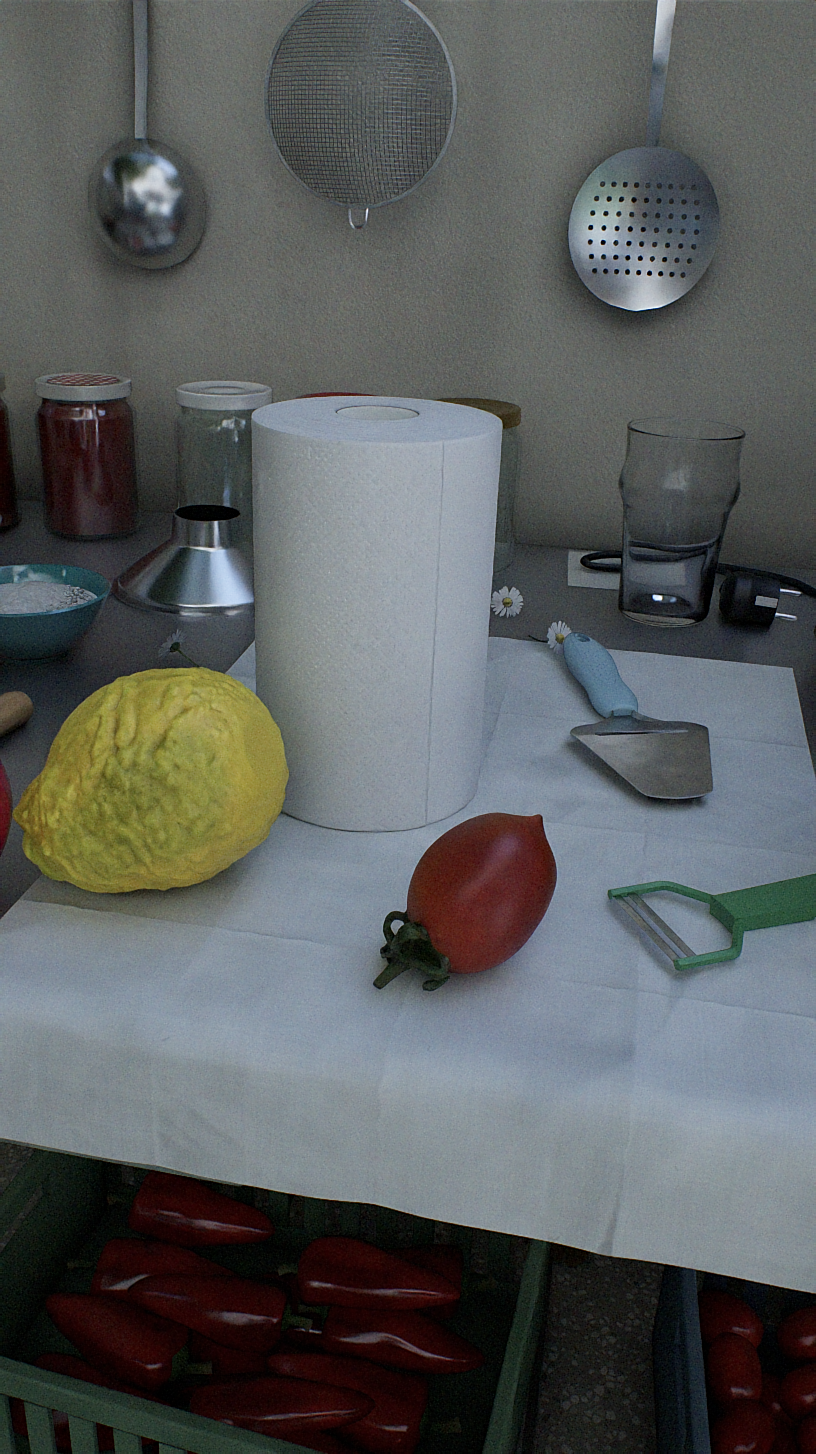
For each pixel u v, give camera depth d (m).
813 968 0.528
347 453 0.543
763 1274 0.455
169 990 0.496
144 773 0.508
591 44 0.973
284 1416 1.005
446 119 0.978
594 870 0.597
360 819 0.619
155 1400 1.043
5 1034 0.490
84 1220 1.293
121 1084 0.485
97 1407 0.947
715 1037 0.482
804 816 0.655
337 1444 1.002
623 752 0.694
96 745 0.514
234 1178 0.490
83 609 0.796
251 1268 1.282
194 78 1.045
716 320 1.037
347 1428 1.035
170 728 0.512
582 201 0.994
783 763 0.715
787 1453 1.066
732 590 0.930
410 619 0.578
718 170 0.991
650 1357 1.209
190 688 0.526
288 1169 0.482
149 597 0.928
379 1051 0.467
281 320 1.113
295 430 0.559
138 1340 1.088
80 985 0.496
